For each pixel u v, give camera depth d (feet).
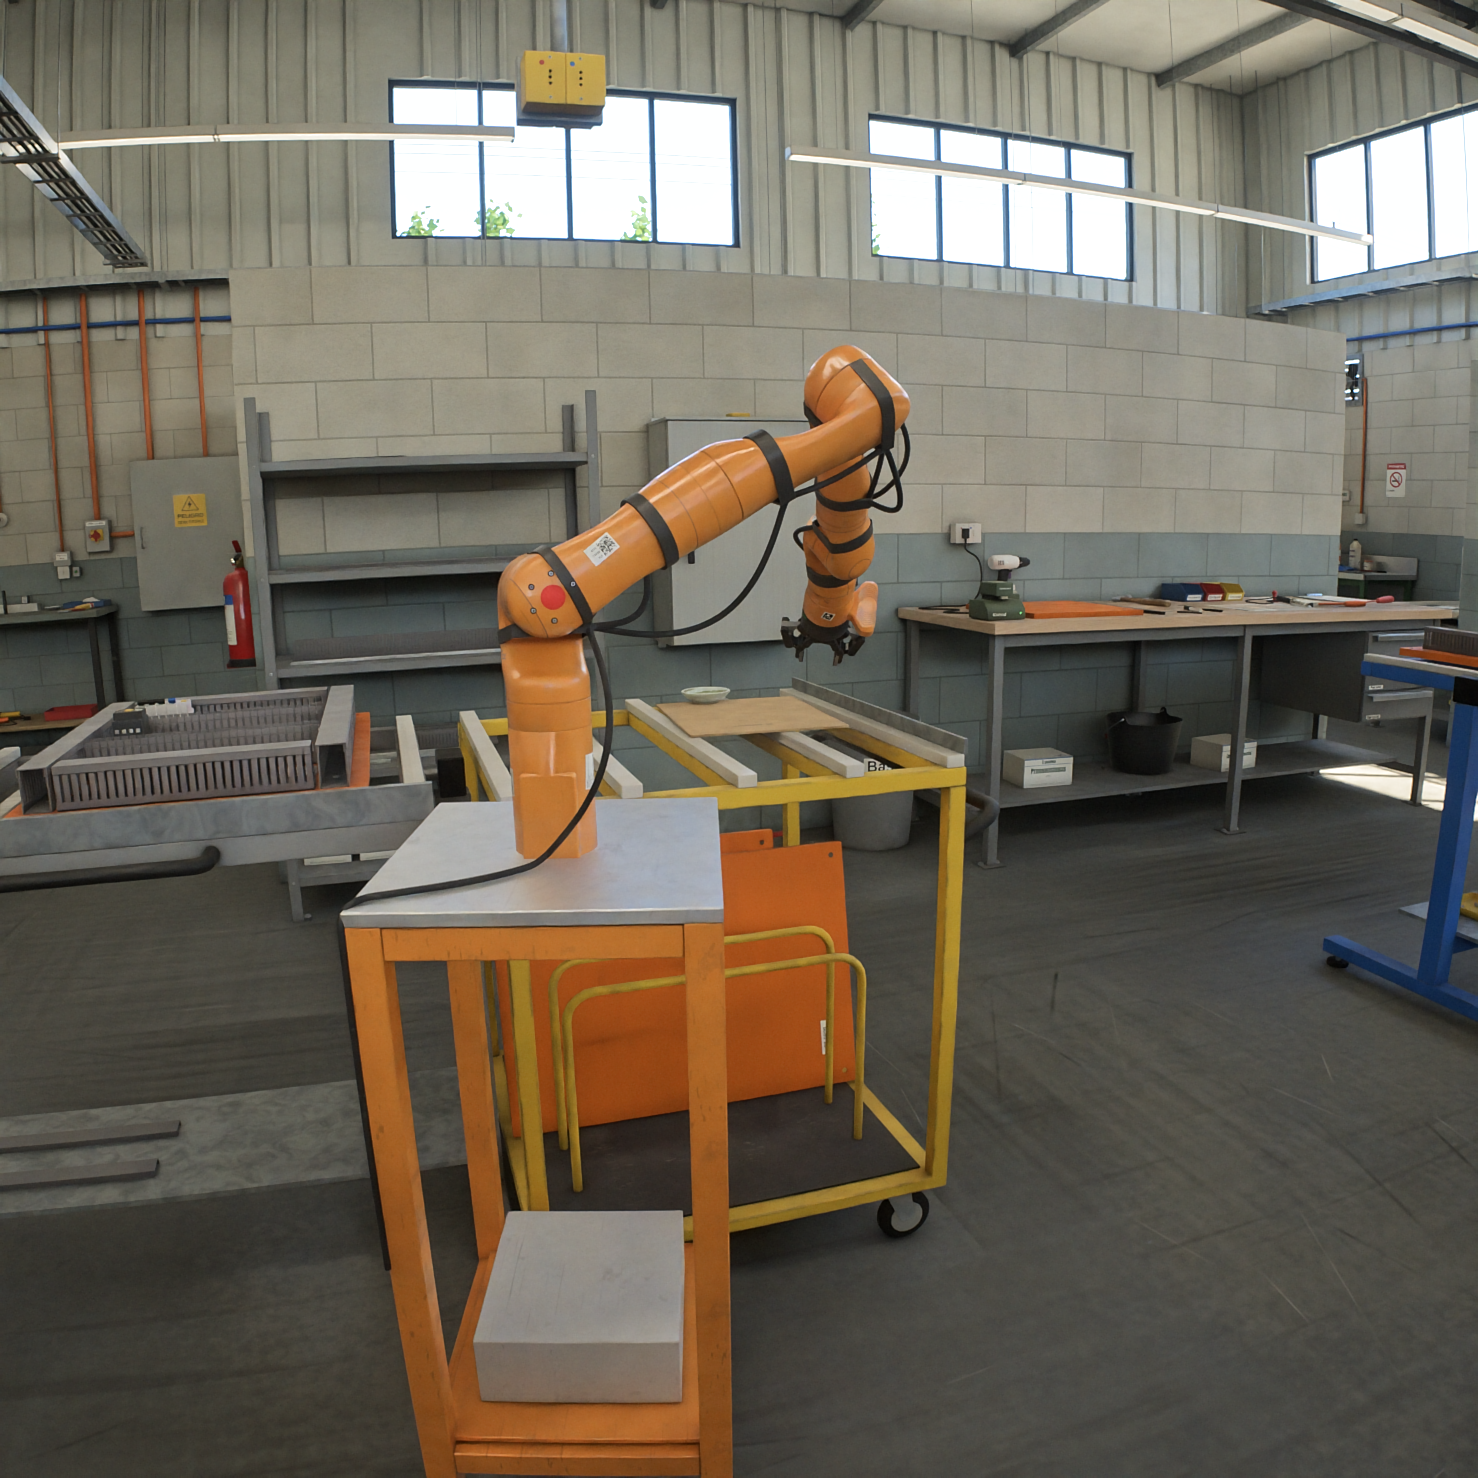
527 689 3.775
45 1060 8.419
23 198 19.776
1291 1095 7.493
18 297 20.201
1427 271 22.498
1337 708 14.708
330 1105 6.465
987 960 10.243
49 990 9.806
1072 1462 4.478
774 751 6.308
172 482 21.320
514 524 12.880
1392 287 22.628
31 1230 6.182
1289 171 25.963
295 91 20.860
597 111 4.985
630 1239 4.689
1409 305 23.098
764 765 14.439
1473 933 8.399
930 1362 5.197
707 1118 3.537
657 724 6.616
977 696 15.136
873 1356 5.265
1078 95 25.597
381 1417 4.875
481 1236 5.086
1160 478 15.275
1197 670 16.157
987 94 25.041
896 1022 9.038
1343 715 14.611
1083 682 15.595
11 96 11.237
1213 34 23.226
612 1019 6.684
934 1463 4.547
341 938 3.384
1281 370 15.525
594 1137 6.543
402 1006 9.542
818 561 5.119
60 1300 5.564
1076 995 9.396
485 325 12.293
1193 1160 6.801
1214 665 16.234
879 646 14.551
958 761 5.503
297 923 11.610
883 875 12.805
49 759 4.616
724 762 5.456
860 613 5.394
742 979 6.908
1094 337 14.511
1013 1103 7.671
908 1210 6.151
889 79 24.301
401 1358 5.288
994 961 10.213
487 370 12.411
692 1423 4.010
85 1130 6.022
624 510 3.728
